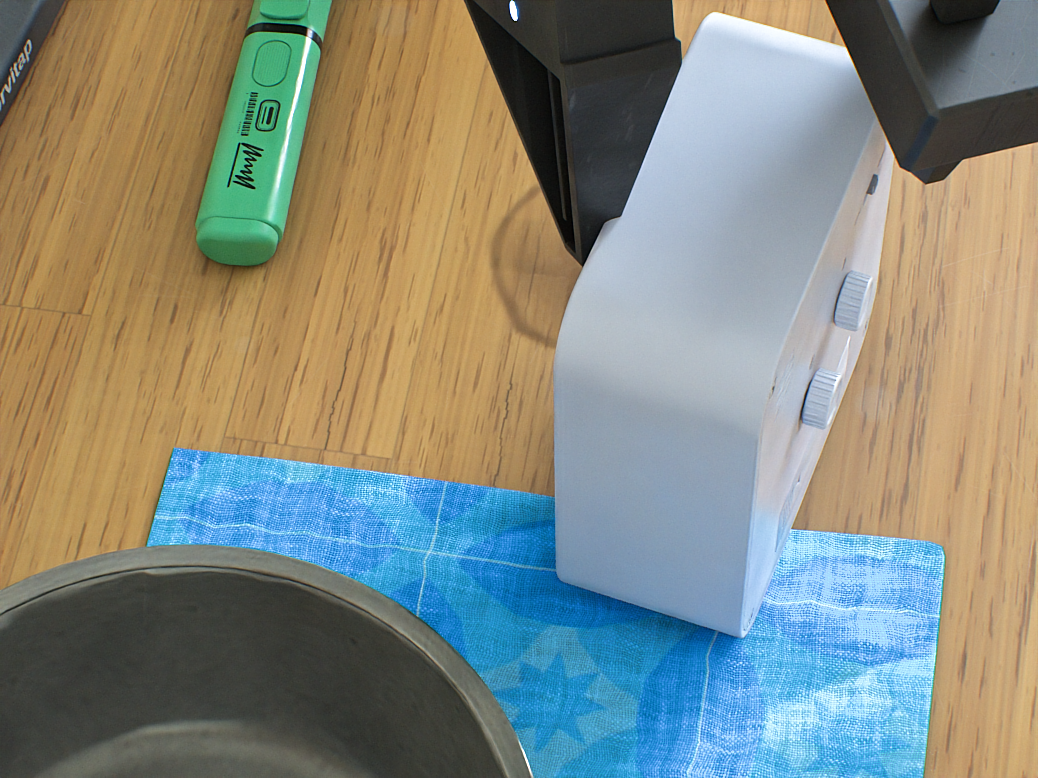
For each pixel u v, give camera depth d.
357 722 0.638
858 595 0.676
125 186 0.760
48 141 0.771
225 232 0.732
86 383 0.723
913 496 0.694
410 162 0.761
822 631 0.671
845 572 0.680
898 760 0.650
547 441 0.707
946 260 0.736
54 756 0.645
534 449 0.706
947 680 0.663
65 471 0.707
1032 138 0.511
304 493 0.699
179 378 0.723
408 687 0.621
